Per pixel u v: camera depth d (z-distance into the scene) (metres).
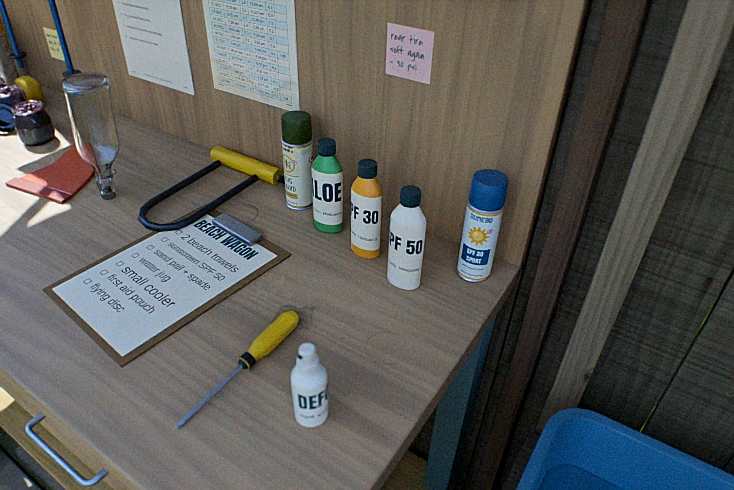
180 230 0.918
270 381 0.675
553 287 0.814
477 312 0.782
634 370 0.883
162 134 1.219
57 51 1.313
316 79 0.902
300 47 0.886
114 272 0.827
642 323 0.830
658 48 0.630
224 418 0.630
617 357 0.889
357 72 0.848
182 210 0.975
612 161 0.731
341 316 0.770
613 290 0.749
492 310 0.792
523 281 0.920
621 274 0.730
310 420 0.612
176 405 0.642
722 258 0.711
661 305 0.797
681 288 0.766
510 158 0.776
